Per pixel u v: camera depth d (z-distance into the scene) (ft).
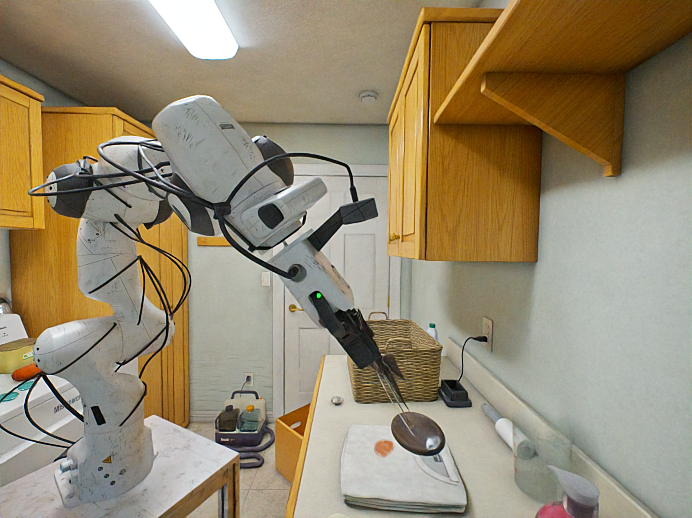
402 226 3.532
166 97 6.444
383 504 1.999
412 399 3.412
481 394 3.620
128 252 2.229
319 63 5.200
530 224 2.655
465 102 2.211
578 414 2.187
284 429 6.054
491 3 3.598
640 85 1.749
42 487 2.185
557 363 2.409
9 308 5.187
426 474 2.190
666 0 1.297
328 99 6.451
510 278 3.114
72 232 5.331
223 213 0.999
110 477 2.114
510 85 1.832
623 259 1.844
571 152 2.283
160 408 6.625
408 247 3.114
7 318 4.747
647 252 1.698
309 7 3.995
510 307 3.108
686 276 1.501
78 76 5.684
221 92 6.210
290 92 6.179
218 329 7.924
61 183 1.770
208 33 4.206
